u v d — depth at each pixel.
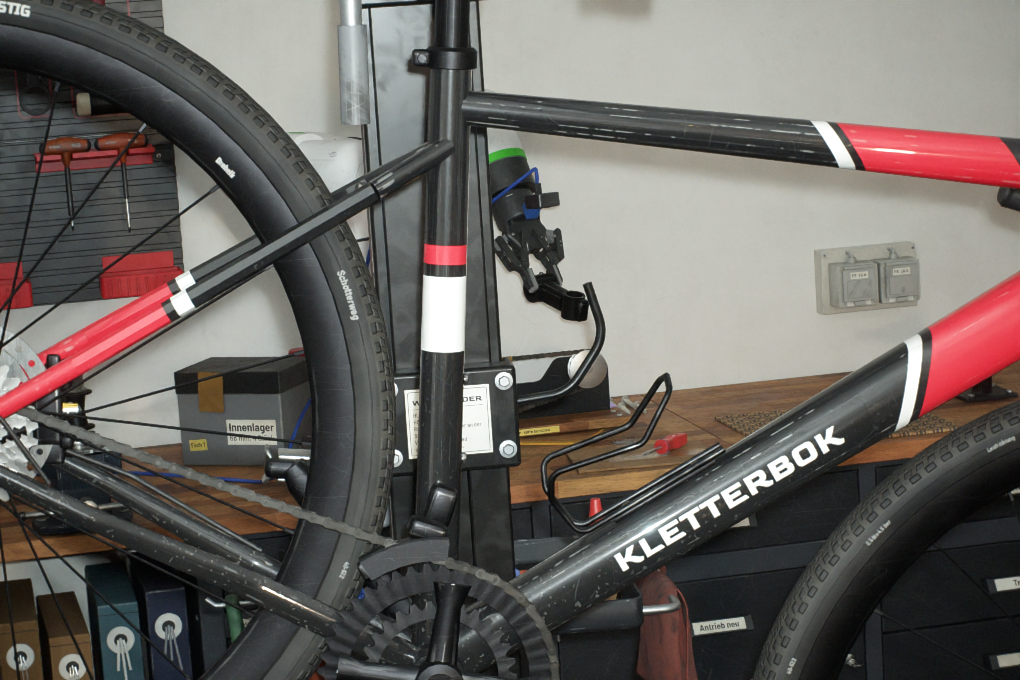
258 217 1.977
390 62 2.530
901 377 2.031
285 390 4.458
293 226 1.943
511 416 2.562
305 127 4.738
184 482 4.380
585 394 4.684
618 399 4.895
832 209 5.006
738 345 4.999
